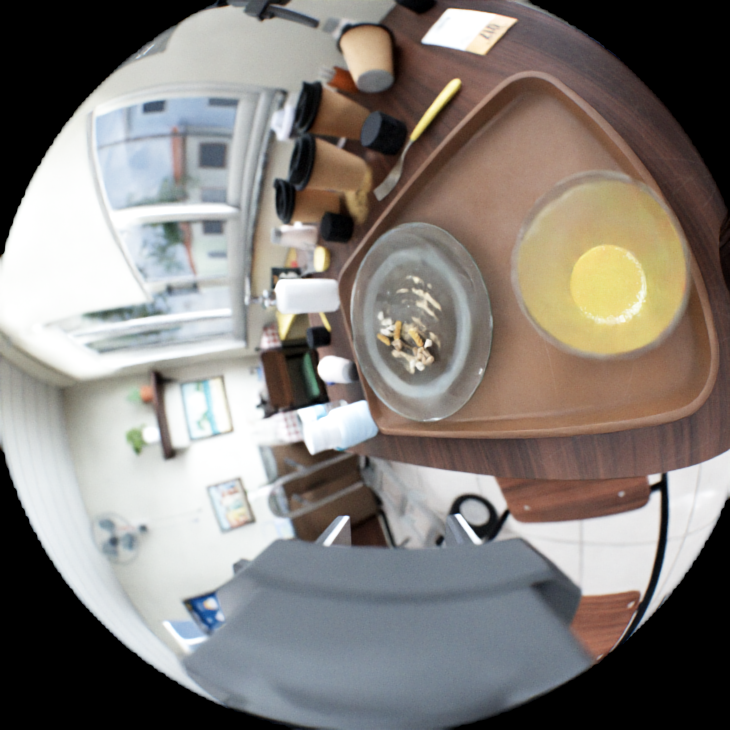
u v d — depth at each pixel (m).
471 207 0.200
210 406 1.853
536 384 0.179
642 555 0.356
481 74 0.138
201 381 1.870
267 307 1.186
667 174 0.055
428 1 0.096
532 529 0.831
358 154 0.338
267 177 0.581
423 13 0.128
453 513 0.982
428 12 0.122
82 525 0.741
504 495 0.512
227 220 0.720
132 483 1.286
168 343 1.498
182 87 0.234
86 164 0.195
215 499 1.622
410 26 0.160
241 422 1.971
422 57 0.178
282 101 0.355
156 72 0.136
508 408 0.204
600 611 0.114
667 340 0.089
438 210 0.233
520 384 0.192
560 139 0.114
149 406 1.573
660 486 0.213
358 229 0.375
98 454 1.173
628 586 0.341
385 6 0.161
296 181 0.291
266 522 1.783
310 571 0.052
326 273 0.510
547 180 0.136
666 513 0.155
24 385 0.513
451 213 0.220
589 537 0.594
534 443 0.187
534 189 0.147
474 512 0.980
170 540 1.288
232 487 1.733
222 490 1.680
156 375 1.557
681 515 0.260
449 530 0.103
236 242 0.844
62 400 1.047
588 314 0.121
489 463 0.232
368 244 0.333
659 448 0.094
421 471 1.484
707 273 0.052
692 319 0.069
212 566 1.385
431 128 0.213
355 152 0.344
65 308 0.516
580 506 0.346
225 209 0.681
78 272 0.446
